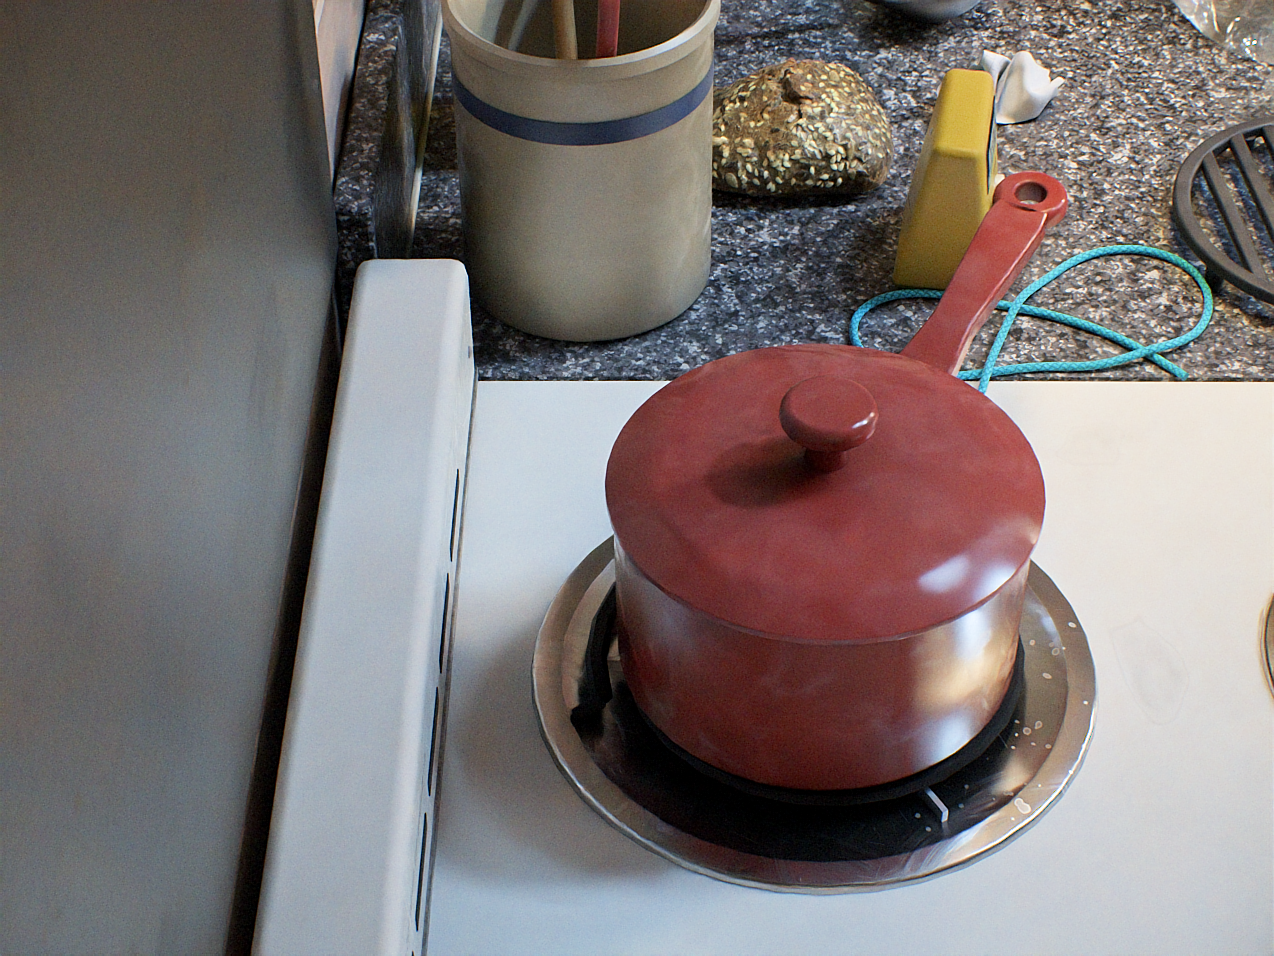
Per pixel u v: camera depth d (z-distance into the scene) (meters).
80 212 0.631
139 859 0.701
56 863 0.605
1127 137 1.331
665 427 0.976
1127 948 0.925
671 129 1.135
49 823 0.598
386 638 0.947
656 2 1.192
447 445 1.038
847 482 0.944
